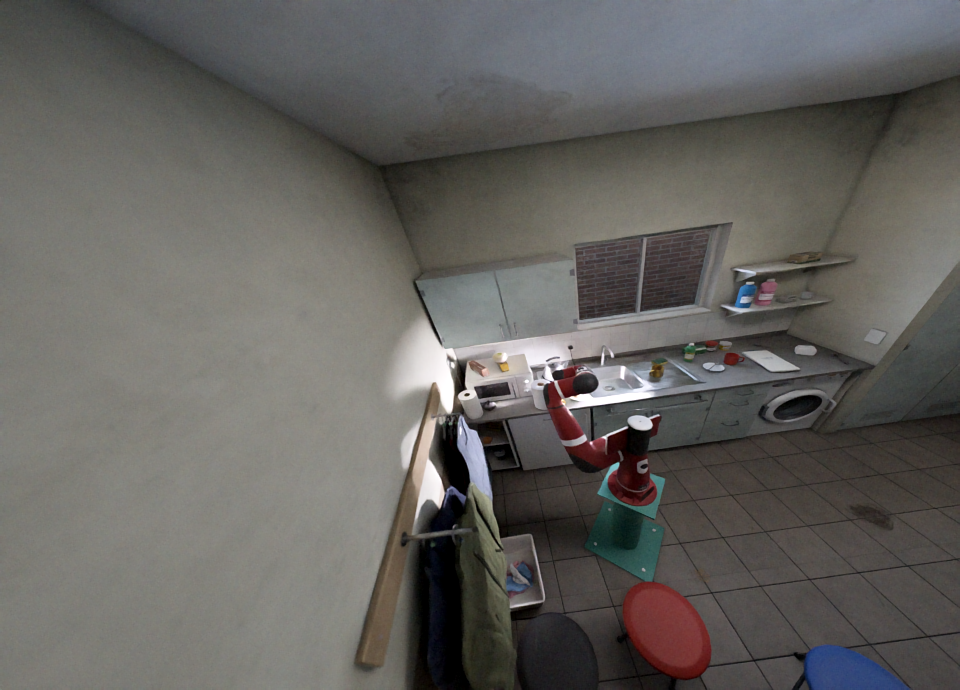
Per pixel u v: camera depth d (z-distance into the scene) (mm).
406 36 506
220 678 324
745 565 1509
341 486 594
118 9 376
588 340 2176
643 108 1096
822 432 2208
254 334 480
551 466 2206
